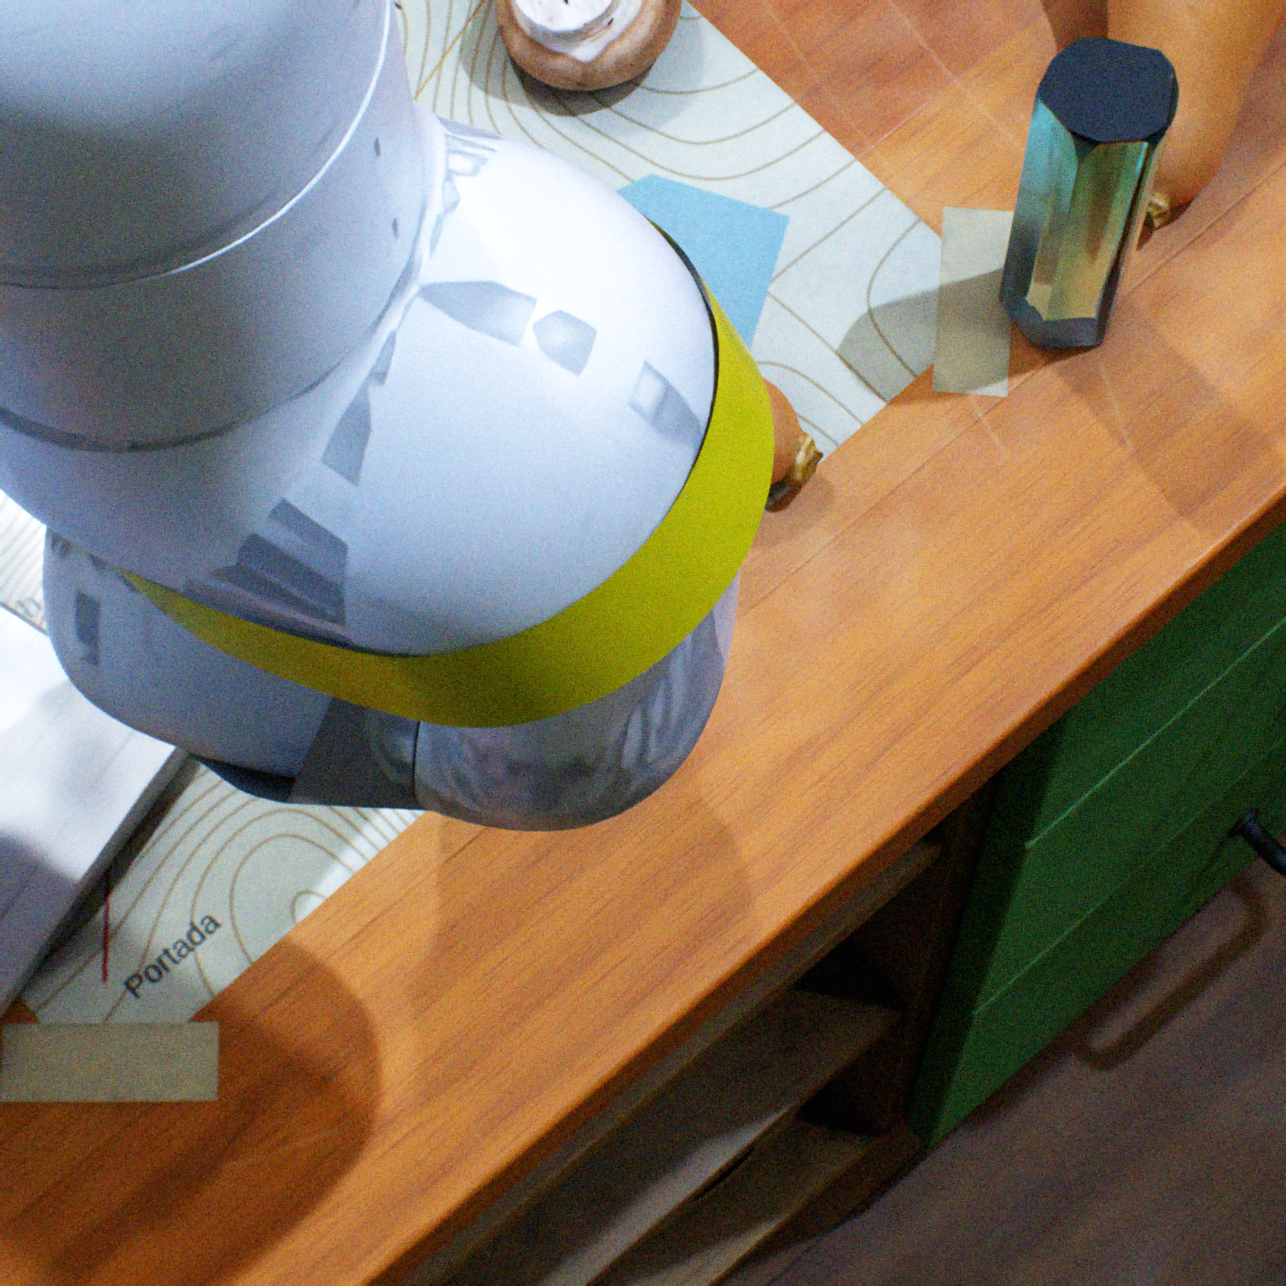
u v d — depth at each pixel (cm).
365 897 80.9
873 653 83.3
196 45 39.0
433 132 50.6
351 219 45.2
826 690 82.9
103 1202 78.0
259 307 44.9
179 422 47.0
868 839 81.5
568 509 49.3
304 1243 77.7
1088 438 85.5
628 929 80.6
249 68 39.9
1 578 83.7
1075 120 76.0
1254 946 172.6
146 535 50.3
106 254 42.1
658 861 81.3
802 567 84.1
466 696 52.0
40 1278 77.3
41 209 40.8
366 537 49.2
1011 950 125.1
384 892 80.9
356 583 49.8
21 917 79.5
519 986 80.1
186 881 80.9
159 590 53.7
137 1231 77.8
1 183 40.1
